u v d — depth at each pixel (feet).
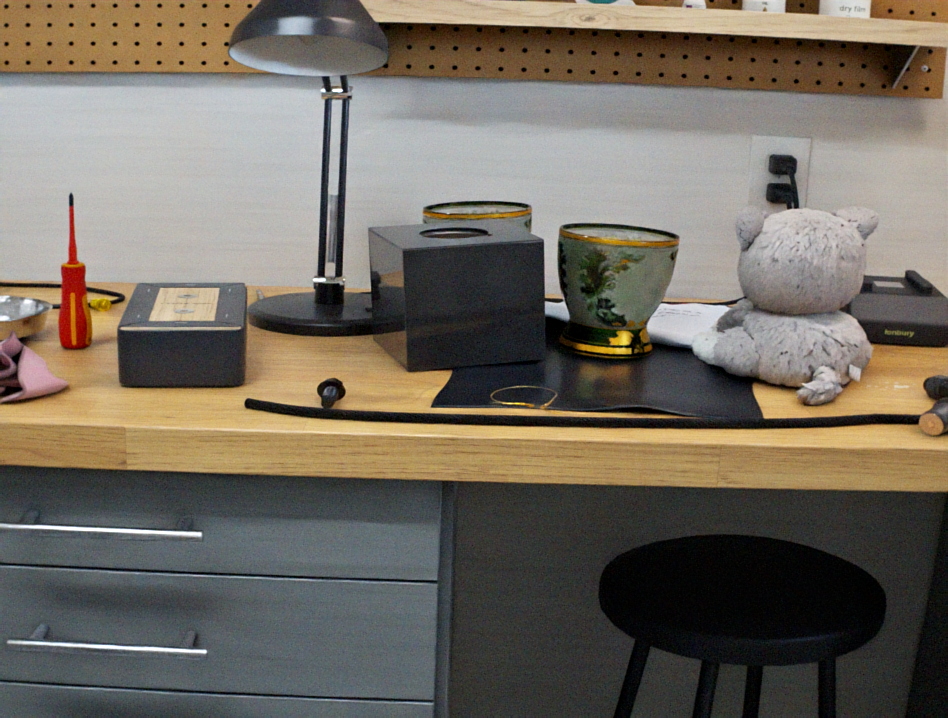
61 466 3.830
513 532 6.084
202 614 4.057
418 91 5.506
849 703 6.349
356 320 4.890
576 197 5.634
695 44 5.372
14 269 5.734
